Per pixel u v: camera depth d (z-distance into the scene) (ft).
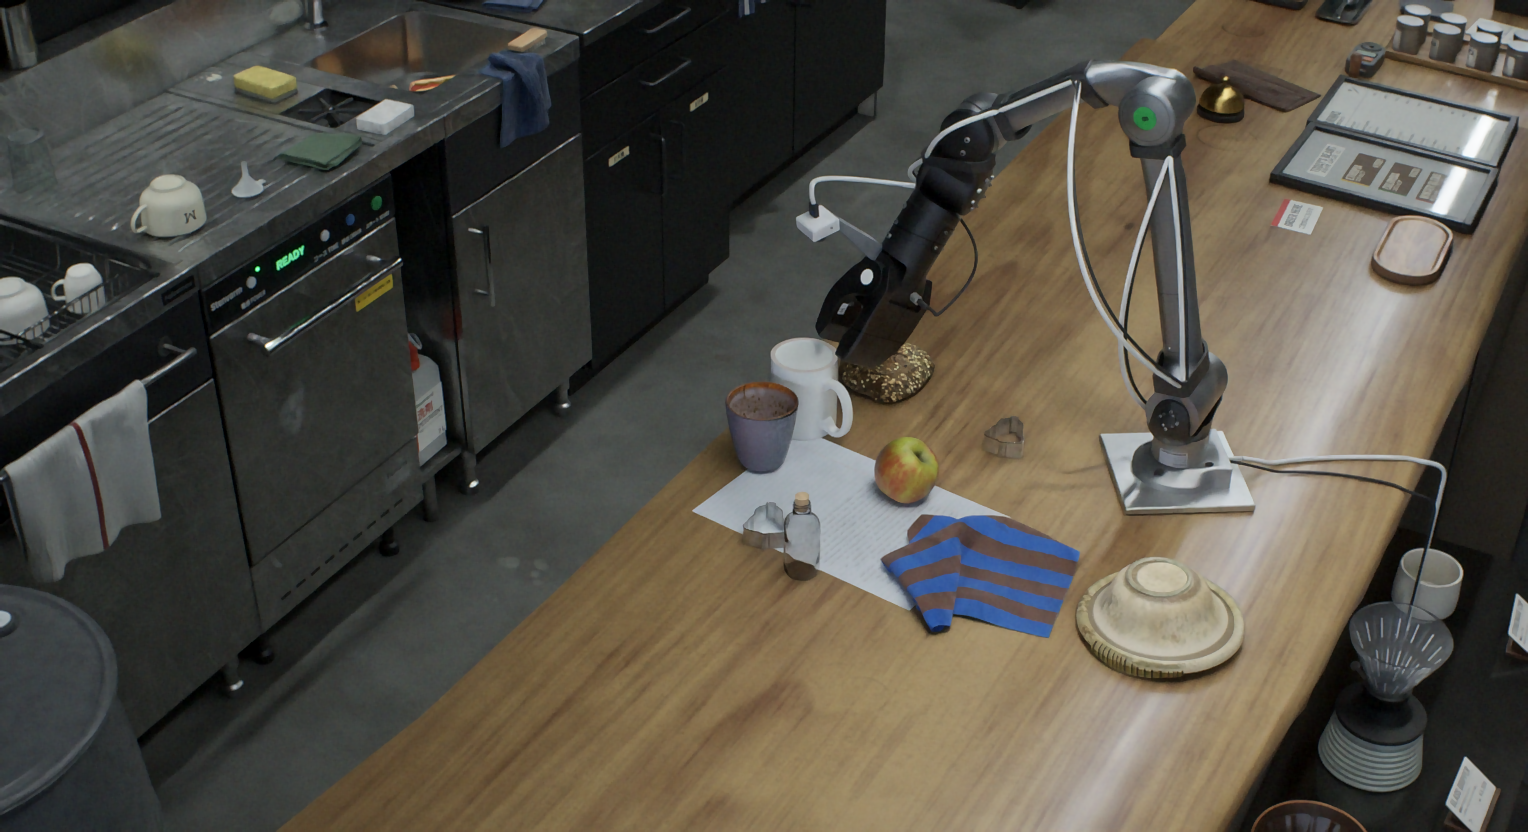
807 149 16.837
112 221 9.529
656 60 12.749
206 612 9.994
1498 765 7.342
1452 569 8.065
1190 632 6.387
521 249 11.831
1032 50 19.047
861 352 7.260
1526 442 13.399
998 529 6.914
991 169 6.973
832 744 6.042
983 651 6.449
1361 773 7.179
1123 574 6.522
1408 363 8.137
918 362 7.775
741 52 14.707
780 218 15.772
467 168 11.056
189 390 9.394
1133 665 6.336
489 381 11.935
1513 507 12.719
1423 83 11.203
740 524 6.991
